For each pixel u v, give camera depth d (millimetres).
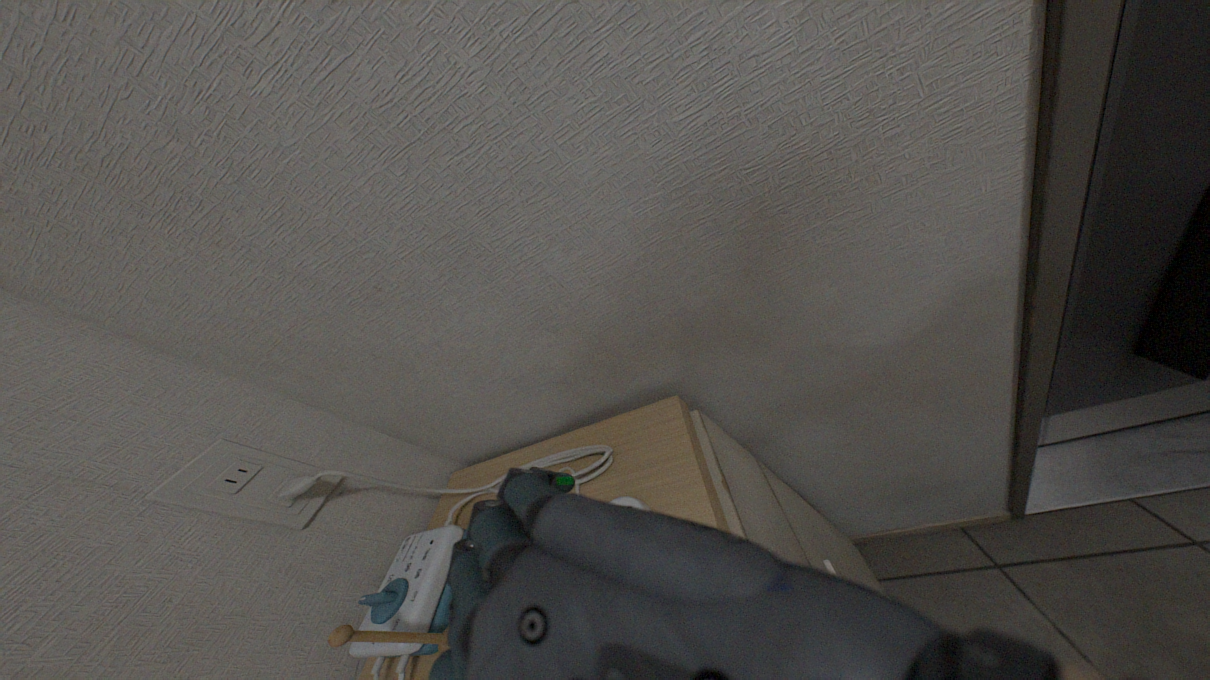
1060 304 307
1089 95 195
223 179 222
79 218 238
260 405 364
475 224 248
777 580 69
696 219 249
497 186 229
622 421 374
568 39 178
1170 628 566
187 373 334
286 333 319
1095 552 664
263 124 201
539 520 92
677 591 71
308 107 196
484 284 285
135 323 306
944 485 622
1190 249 427
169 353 333
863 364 371
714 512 246
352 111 197
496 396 396
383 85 189
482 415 424
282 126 202
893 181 233
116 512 256
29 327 276
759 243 264
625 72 188
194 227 244
